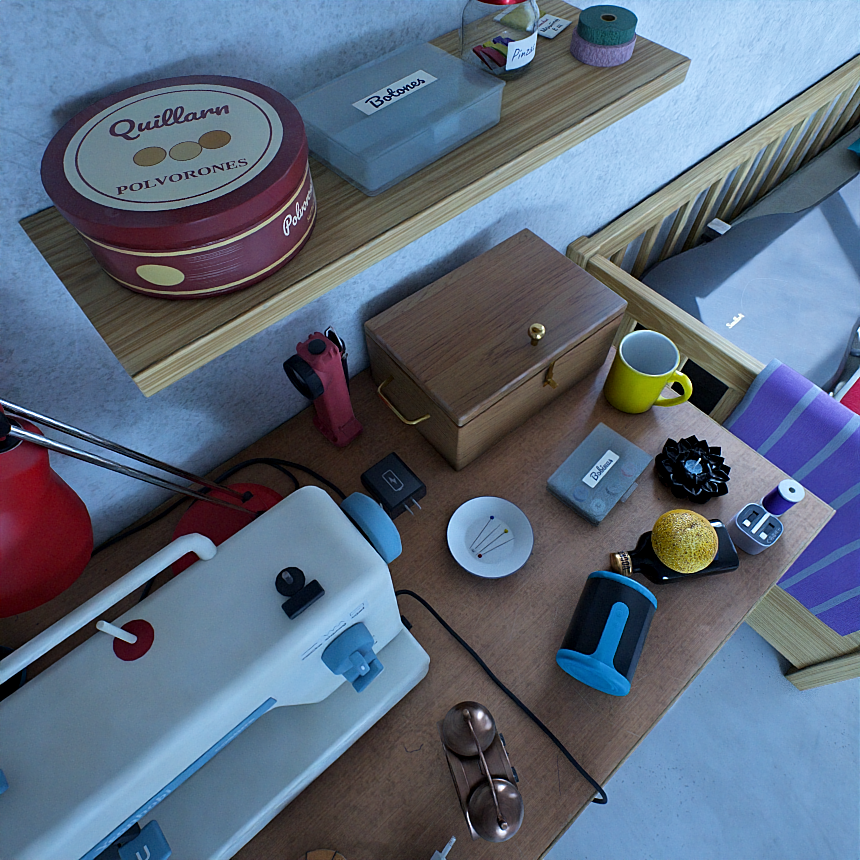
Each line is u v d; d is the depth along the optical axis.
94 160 0.365
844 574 0.995
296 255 0.410
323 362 0.668
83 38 0.390
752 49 1.055
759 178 1.481
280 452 0.807
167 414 0.671
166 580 0.712
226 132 0.380
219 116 0.390
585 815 1.197
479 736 0.500
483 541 0.725
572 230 1.047
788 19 1.073
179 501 0.763
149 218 0.335
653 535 0.674
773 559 0.716
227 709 0.383
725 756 1.250
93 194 0.347
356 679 0.511
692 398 1.145
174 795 0.523
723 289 1.188
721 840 1.172
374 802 0.587
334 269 0.409
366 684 0.507
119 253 0.356
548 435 0.816
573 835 1.179
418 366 0.714
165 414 0.669
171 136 0.378
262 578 0.418
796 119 1.356
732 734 1.272
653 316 1.017
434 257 0.819
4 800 0.348
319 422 0.817
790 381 0.888
